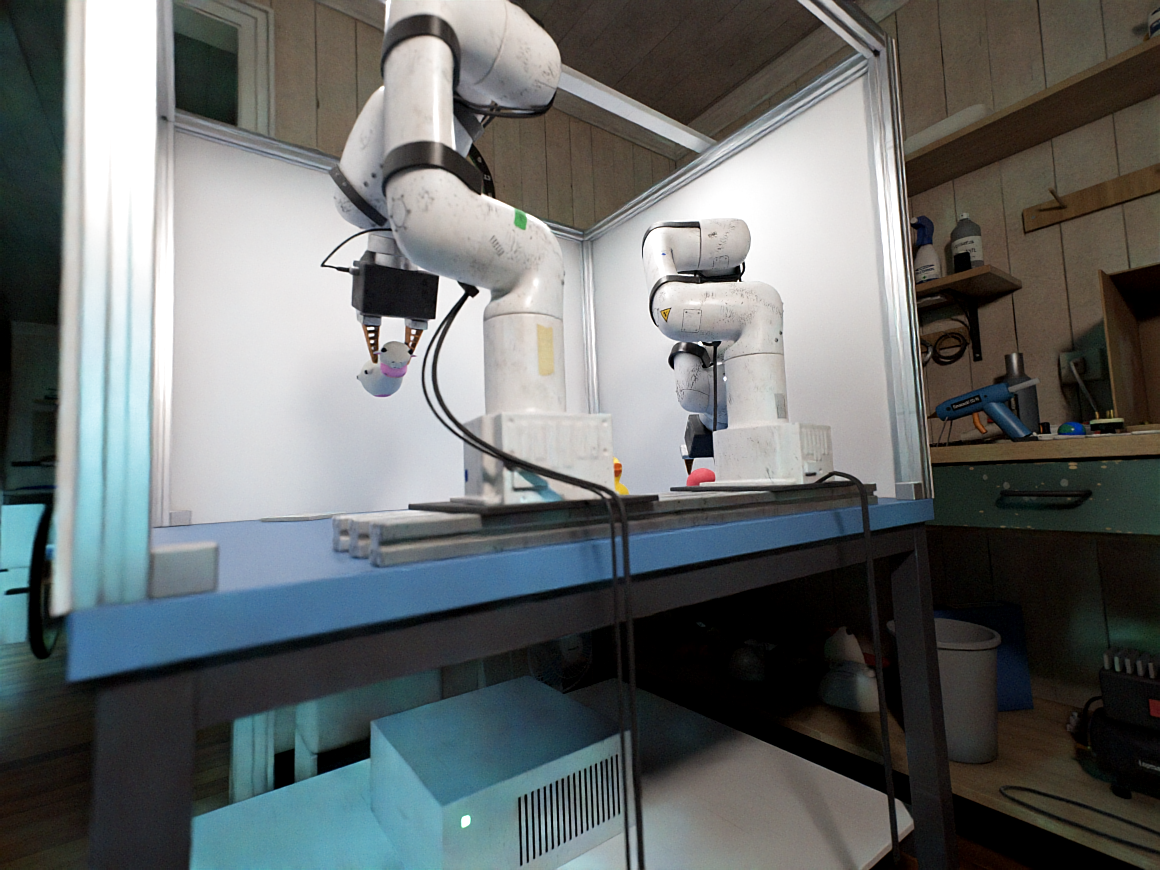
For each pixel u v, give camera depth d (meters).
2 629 3.025
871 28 0.885
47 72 1.943
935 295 1.458
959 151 1.440
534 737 0.842
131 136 0.303
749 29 1.862
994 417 1.021
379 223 0.668
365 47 1.670
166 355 0.973
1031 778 1.046
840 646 1.647
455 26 0.463
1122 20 1.310
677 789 0.937
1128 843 0.861
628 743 0.852
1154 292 1.236
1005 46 1.490
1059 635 1.381
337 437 1.155
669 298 0.745
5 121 2.185
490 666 1.730
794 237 1.061
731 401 0.747
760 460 0.687
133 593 0.286
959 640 1.239
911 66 1.678
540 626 0.437
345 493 1.155
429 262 0.465
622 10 1.763
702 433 0.958
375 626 0.364
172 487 0.986
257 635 0.316
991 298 1.502
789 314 1.067
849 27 0.866
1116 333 1.102
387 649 0.367
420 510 0.522
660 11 1.774
